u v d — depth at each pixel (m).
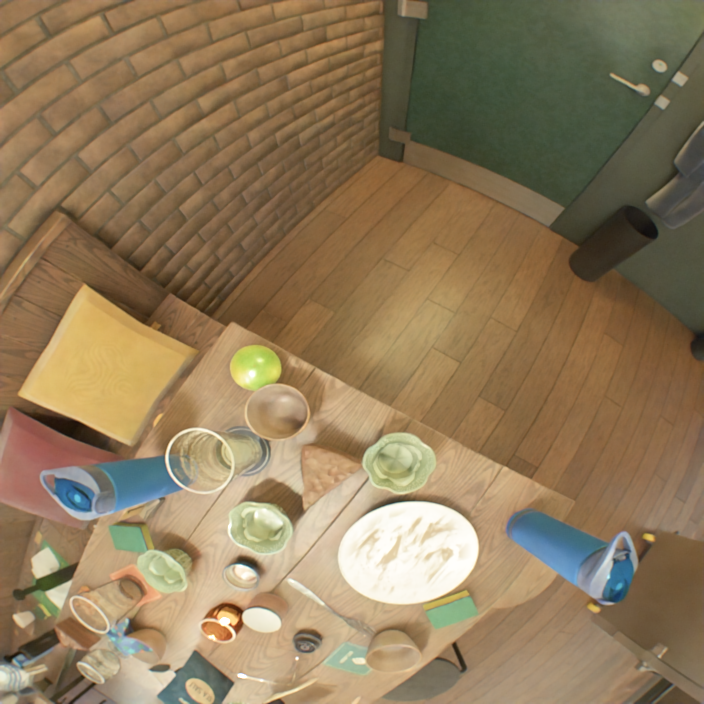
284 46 0.540
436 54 0.747
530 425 1.211
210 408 0.508
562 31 0.402
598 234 1.101
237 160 0.834
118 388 0.690
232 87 0.572
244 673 0.380
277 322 1.331
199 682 0.308
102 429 0.703
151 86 0.405
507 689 0.859
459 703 0.850
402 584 0.427
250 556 0.450
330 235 1.425
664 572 0.745
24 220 0.405
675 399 1.204
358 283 1.362
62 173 0.411
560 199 1.197
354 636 0.409
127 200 0.619
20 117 0.230
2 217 0.351
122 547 0.427
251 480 0.480
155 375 0.750
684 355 1.255
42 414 0.659
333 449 0.465
